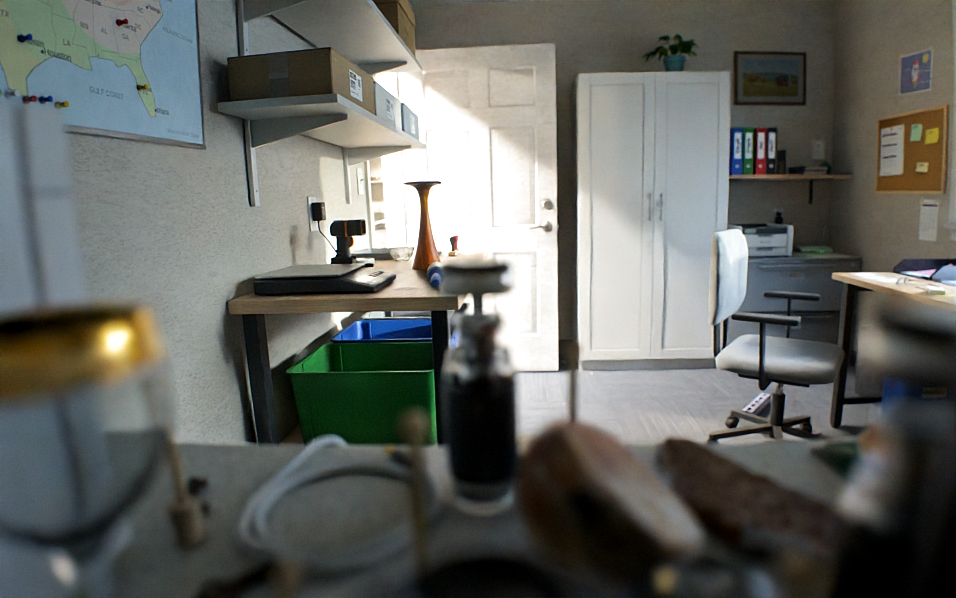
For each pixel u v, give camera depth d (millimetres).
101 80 846
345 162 2154
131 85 922
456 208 3380
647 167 3267
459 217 3389
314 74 1212
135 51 928
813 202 3687
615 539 236
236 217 1334
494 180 3341
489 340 342
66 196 257
